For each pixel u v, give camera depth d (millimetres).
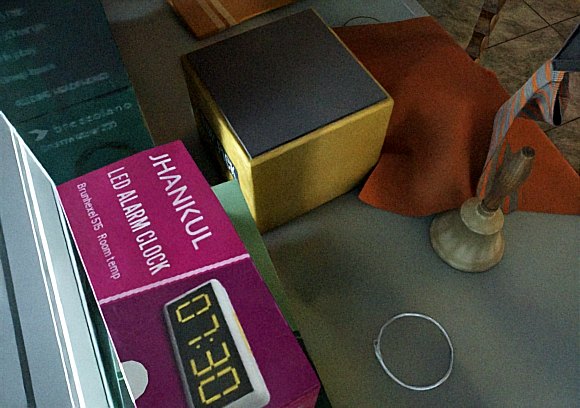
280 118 453
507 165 425
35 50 308
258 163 433
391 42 707
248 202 498
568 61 436
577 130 1338
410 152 596
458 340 489
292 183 491
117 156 414
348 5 751
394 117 590
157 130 623
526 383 468
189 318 243
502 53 1490
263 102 463
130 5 748
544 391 465
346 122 456
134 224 270
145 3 750
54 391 491
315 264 530
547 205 569
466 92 553
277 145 437
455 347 486
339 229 552
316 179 510
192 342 237
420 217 561
